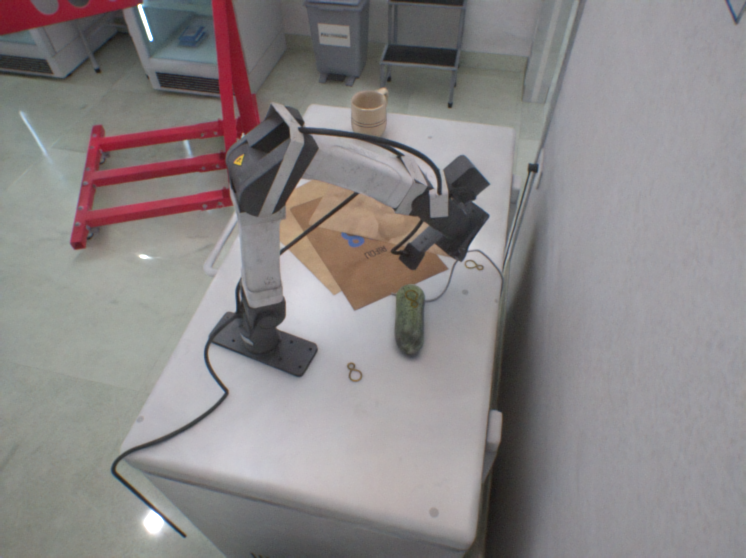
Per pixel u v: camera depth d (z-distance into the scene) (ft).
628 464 1.746
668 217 1.769
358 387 2.985
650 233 1.913
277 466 2.705
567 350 2.877
